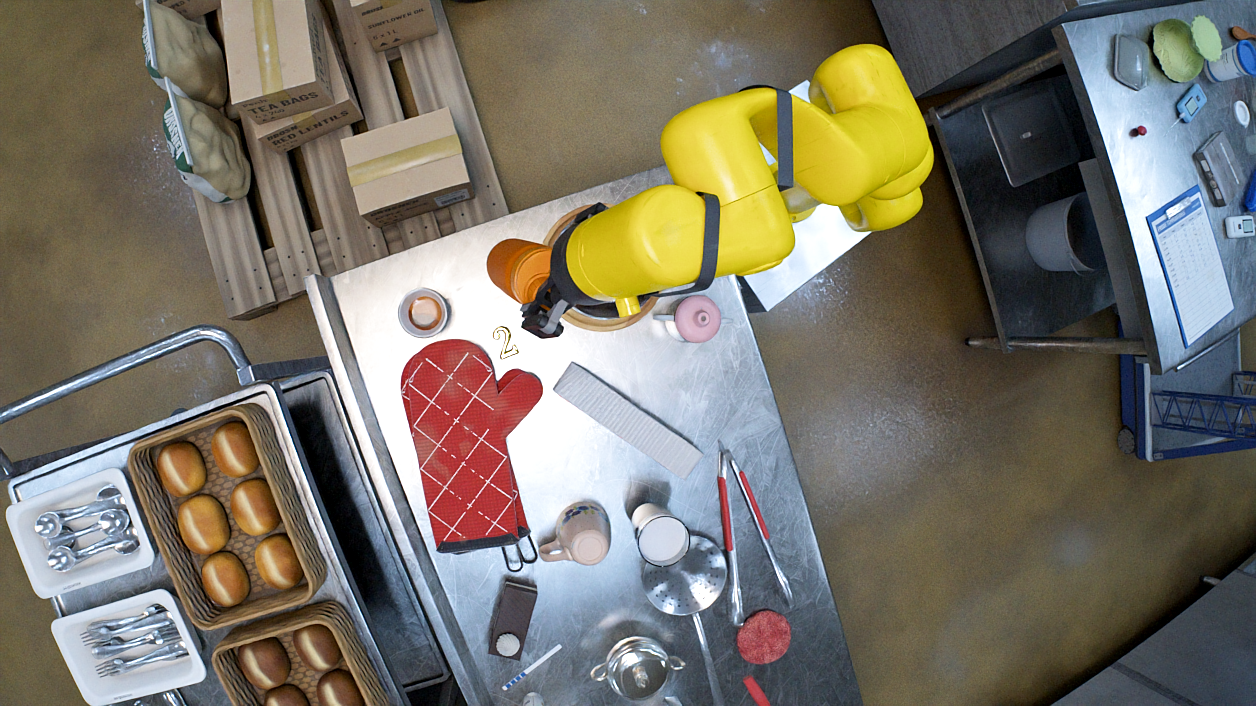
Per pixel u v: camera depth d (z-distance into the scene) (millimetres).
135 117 1820
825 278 2108
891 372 2141
